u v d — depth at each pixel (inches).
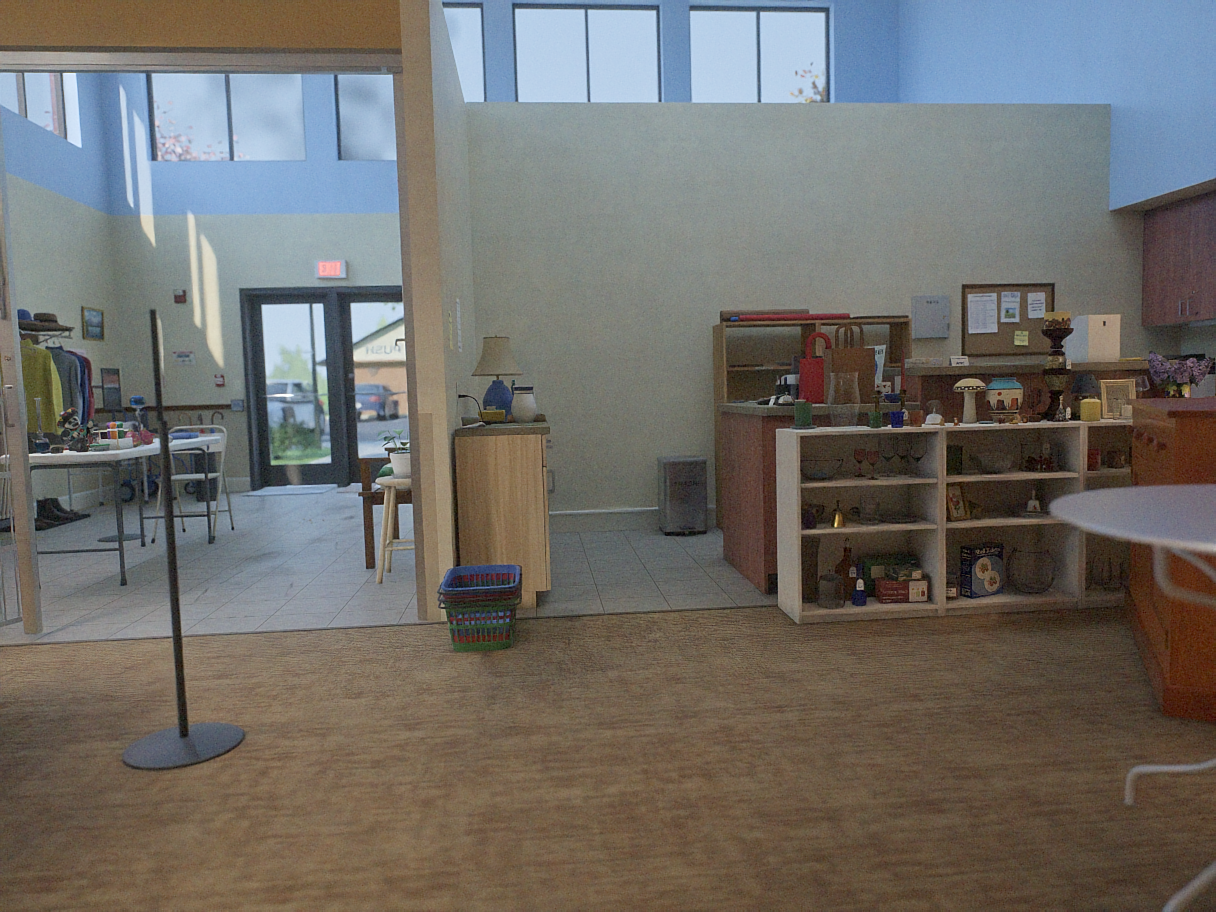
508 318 231.18
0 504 237.91
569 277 231.88
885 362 241.90
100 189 344.25
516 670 121.38
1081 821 76.10
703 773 87.56
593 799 82.67
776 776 86.44
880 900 65.35
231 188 355.33
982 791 82.12
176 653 96.77
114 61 137.45
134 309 355.34
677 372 236.58
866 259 239.16
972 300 242.47
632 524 238.13
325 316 370.45
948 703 104.59
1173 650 98.55
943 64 337.62
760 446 160.30
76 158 326.61
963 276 242.14
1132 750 90.15
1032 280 244.13
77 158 327.34
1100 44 245.93
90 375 291.02
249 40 138.74
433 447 146.39
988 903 64.61
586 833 76.39
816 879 68.35
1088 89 251.82
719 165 233.39
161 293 355.86
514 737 97.96
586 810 80.55
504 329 231.30
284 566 200.41
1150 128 227.49
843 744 93.62
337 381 364.72
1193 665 97.79
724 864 70.85
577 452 235.66
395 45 140.90
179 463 361.65
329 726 102.73
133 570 200.62
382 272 363.53
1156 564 56.53
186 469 337.48
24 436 142.30
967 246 241.59
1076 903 64.31
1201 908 63.30
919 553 149.10
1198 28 210.25
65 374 281.94
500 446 152.92
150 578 191.06
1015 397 147.26
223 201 355.42
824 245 237.76
